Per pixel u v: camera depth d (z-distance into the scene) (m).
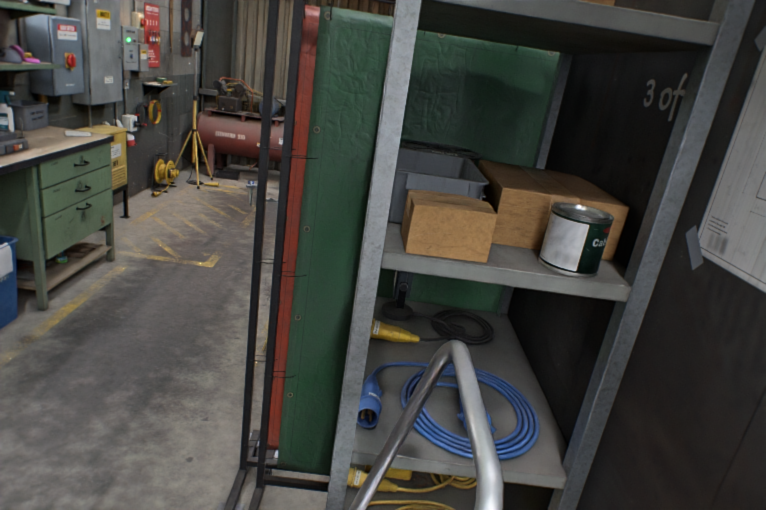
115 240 4.194
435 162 1.152
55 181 2.974
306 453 1.874
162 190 5.557
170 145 6.098
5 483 1.937
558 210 0.828
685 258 0.761
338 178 1.532
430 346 1.338
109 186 3.594
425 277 1.634
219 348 2.974
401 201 0.940
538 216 0.917
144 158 5.459
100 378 2.575
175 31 5.791
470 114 1.461
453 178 0.915
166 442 2.244
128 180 5.172
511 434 1.040
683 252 0.768
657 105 0.898
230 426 2.394
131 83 4.957
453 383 1.171
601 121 1.117
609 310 0.966
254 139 6.330
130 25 4.786
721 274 0.681
